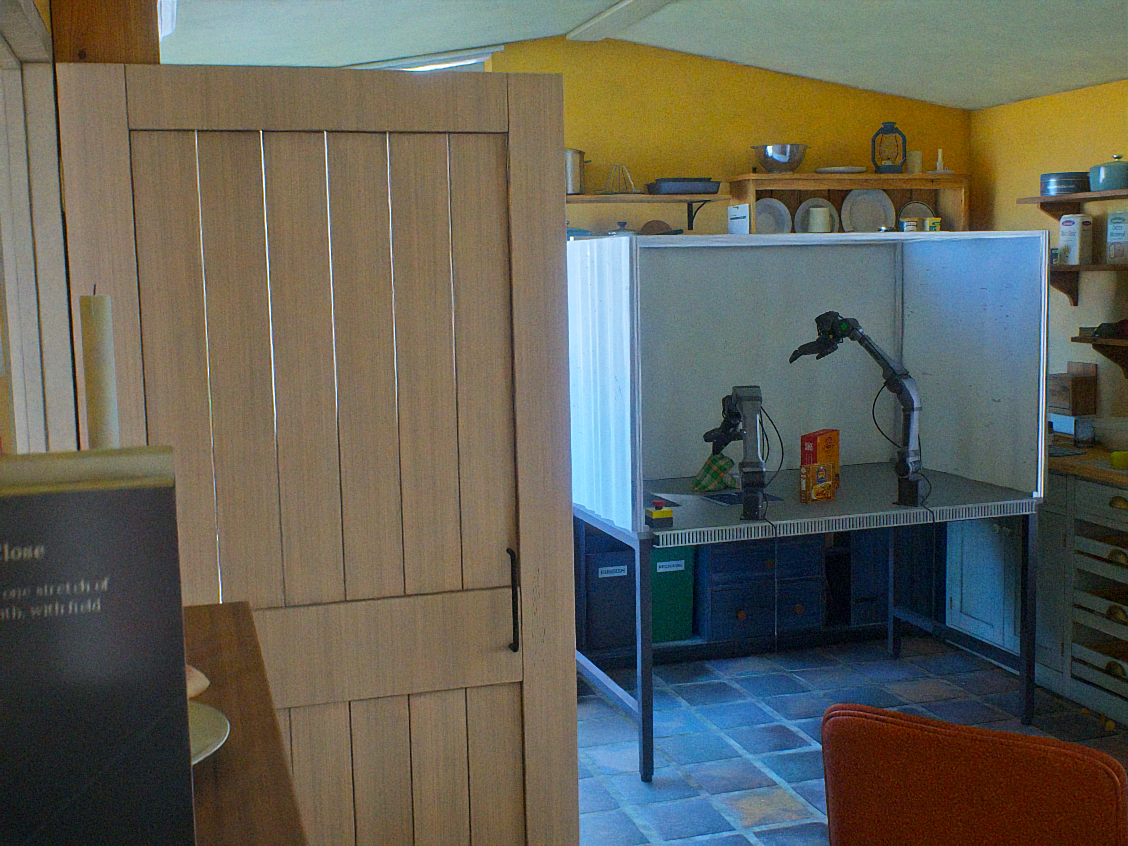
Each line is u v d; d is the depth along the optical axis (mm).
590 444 4405
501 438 2396
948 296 4975
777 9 4779
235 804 659
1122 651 4871
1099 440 5030
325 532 2320
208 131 2194
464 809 2450
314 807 2366
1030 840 2127
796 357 4659
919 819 2223
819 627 5524
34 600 462
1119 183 4952
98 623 469
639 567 4070
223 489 2261
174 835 485
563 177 2368
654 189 5583
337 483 2317
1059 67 5088
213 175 2203
